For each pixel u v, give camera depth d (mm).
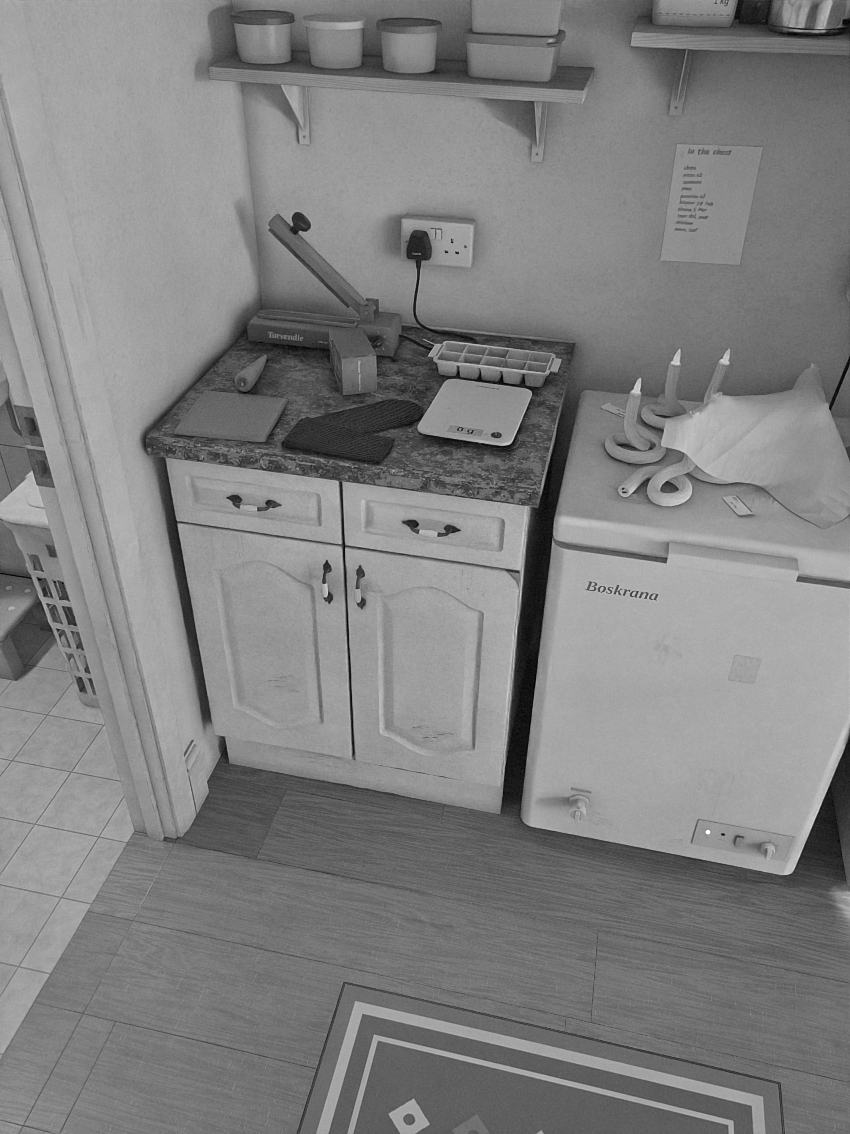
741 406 1555
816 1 1389
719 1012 1745
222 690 1974
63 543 1573
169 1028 1703
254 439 1600
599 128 1713
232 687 1967
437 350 1832
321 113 1803
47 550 2012
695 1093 1625
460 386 1742
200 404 1687
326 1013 1729
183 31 1564
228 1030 1701
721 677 1666
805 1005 1760
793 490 1580
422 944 1841
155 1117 1584
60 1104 1599
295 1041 1687
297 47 1744
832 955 1842
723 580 1544
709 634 1615
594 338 1948
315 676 1894
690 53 1608
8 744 2239
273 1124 1578
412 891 1936
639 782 1870
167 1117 1585
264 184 1908
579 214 1809
